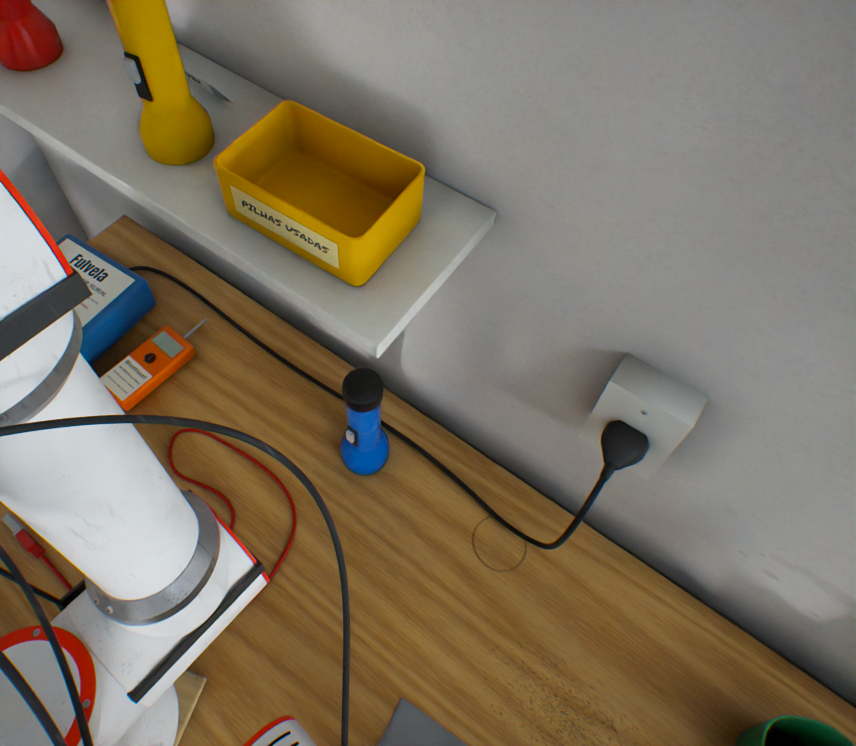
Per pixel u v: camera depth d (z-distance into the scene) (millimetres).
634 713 740
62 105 679
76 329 399
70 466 425
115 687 571
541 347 699
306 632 782
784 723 702
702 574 804
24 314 341
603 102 468
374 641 777
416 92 570
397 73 569
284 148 625
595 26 437
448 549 835
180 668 610
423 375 909
